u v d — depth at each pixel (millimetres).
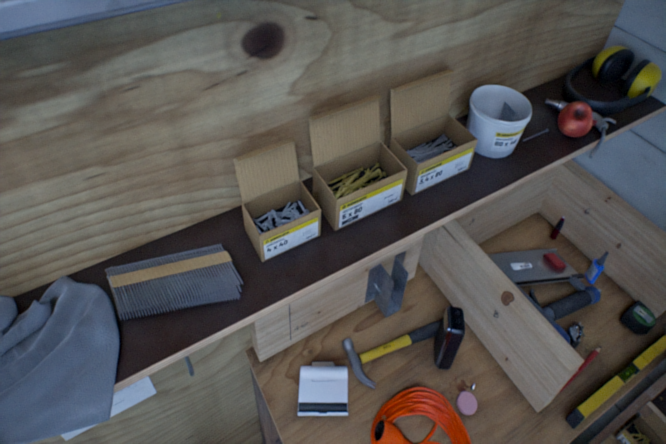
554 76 1194
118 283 707
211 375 1171
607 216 1309
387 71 861
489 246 1429
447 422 1066
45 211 663
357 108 827
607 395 1071
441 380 1138
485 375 1150
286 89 762
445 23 867
